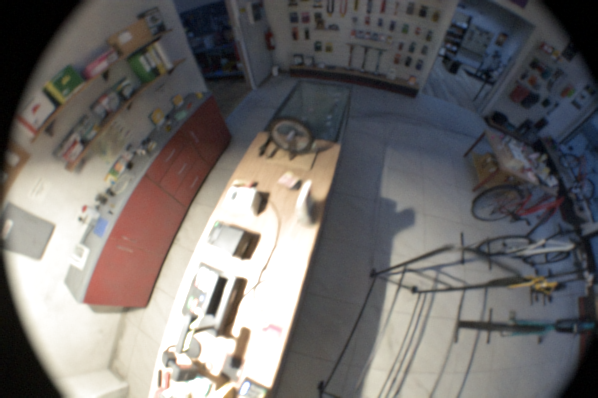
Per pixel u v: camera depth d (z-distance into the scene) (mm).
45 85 367
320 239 1908
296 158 1186
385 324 854
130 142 1330
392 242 1870
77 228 931
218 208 1056
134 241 1269
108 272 1029
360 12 2209
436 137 2640
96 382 782
